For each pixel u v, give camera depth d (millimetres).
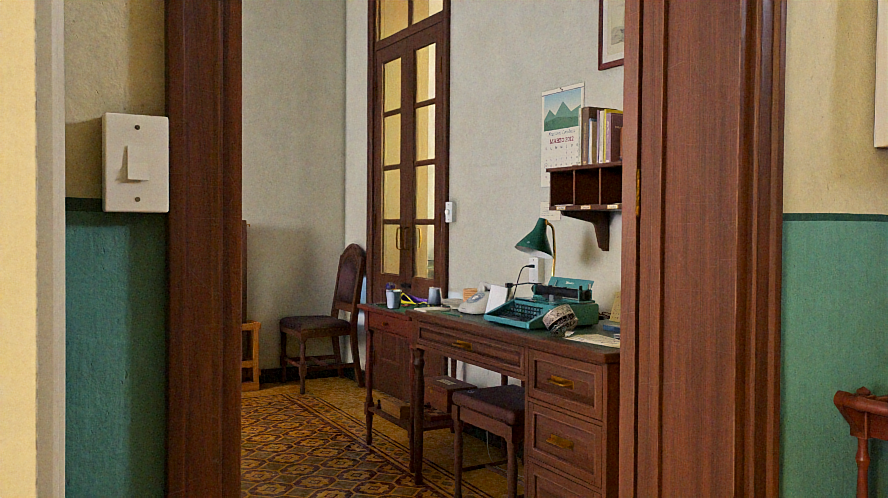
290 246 5566
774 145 1462
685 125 1556
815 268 1563
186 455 952
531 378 2607
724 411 1475
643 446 1663
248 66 5393
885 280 1676
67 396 908
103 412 927
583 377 2377
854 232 1621
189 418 958
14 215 685
